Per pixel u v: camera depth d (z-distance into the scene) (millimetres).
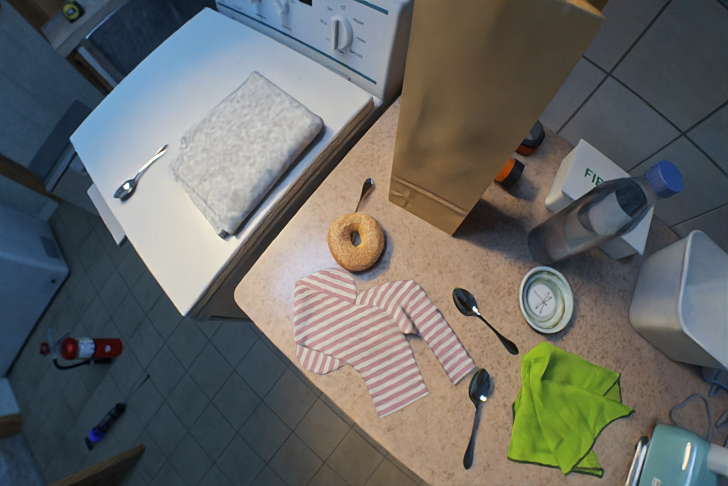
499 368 358
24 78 1044
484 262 403
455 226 386
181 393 1172
